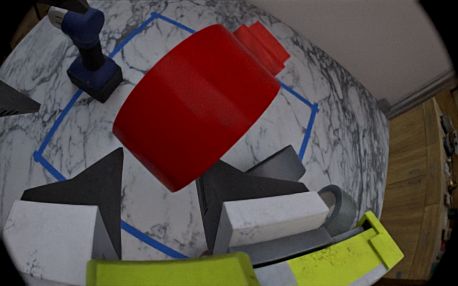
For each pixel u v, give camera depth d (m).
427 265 0.689
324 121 0.528
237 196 0.077
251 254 0.065
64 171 0.320
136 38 0.437
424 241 0.810
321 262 0.064
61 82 0.356
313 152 0.489
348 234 0.082
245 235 0.065
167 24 0.472
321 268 0.062
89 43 0.251
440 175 0.927
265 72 0.102
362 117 0.592
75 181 0.069
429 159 1.104
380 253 0.065
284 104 0.501
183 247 0.352
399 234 1.086
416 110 1.439
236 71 0.090
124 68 0.409
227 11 0.545
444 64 0.352
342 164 0.509
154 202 0.360
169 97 0.083
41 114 0.325
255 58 0.104
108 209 0.071
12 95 0.052
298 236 0.073
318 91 0.553
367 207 0.503
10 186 0.263
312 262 0.065
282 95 0.507
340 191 0.365
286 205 0.072
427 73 0.429
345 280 0.057
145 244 0.334
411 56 0.432
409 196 1.173
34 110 0.068
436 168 0.998
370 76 0.598
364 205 0.501
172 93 0.082
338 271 0.061
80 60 0.314
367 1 0.389
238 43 0.100
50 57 0.357
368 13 0.420
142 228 0.341
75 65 0.314
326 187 0.415
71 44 0.382
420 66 0.433
